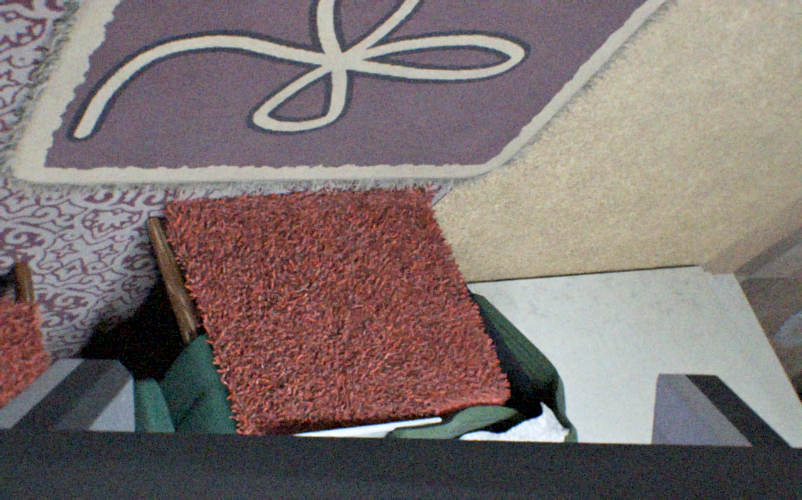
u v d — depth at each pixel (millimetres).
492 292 2607
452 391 1902
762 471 84
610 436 2562
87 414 131
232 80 1603
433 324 1963
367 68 1694
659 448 87
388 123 1851
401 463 84
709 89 2180
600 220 2556
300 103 1712
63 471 81
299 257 1901
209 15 1466
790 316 3885
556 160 2214
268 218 1916
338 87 1708
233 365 1730
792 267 3399
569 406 2545
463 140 1987
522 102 1945
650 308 2859
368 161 1935
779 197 2833
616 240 2697
